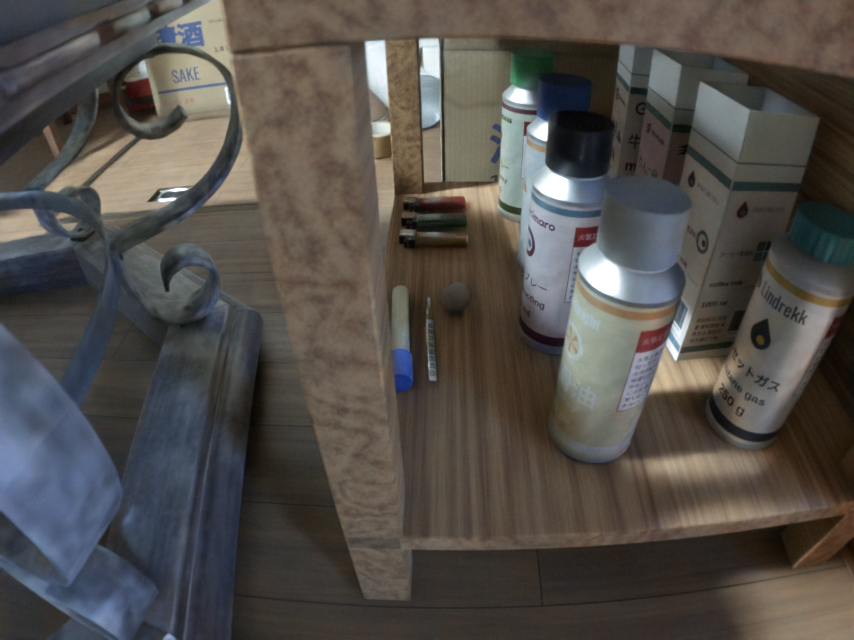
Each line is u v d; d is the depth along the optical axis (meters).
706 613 0.397
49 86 0.181
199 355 0.573
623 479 0.380
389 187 1.041
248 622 0.417
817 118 0.322
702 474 0.376
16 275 0.798
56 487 0.163
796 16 0.138
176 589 0.367
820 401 0.419
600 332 0.318
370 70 1.394
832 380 0.474
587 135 0.361
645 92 0.542
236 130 0.519
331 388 0.259
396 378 0.448
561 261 0.423
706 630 0.385
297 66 0.163
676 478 0.376
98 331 0.434
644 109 0.555
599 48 0.678
